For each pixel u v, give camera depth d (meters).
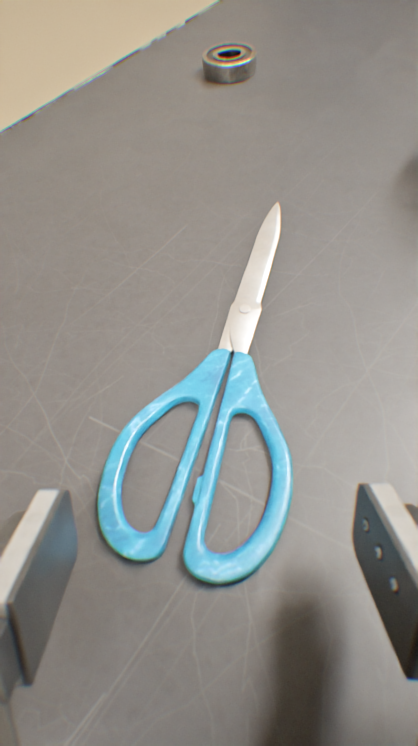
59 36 0.331
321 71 0.342
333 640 0.133
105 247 0.244
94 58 0.361
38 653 0.097
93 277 0.231
